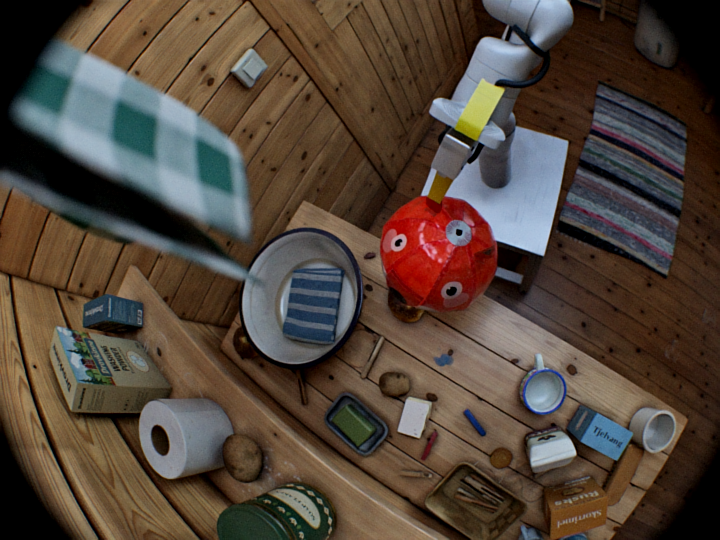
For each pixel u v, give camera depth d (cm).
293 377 89.6
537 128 154.4
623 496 54.2
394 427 78.2
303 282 91.8
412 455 75.2
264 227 114.8
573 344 129.6
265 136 95.7
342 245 80.6
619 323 123.5
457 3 130.4
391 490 74.5
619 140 137.0
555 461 50.3
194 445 37.8
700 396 98.4
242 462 39.4
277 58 82.9
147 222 10.8
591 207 137.4
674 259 117.6
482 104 35.3
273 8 70.7
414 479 73.5
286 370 90.8
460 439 72.6
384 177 160.2
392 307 82.4
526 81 33.0
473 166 101.5
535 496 62.9
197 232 14.3
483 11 182.4
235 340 94.7
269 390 91.2
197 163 11.9
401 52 124.5
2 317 36.2
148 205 12.0
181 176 10.8
